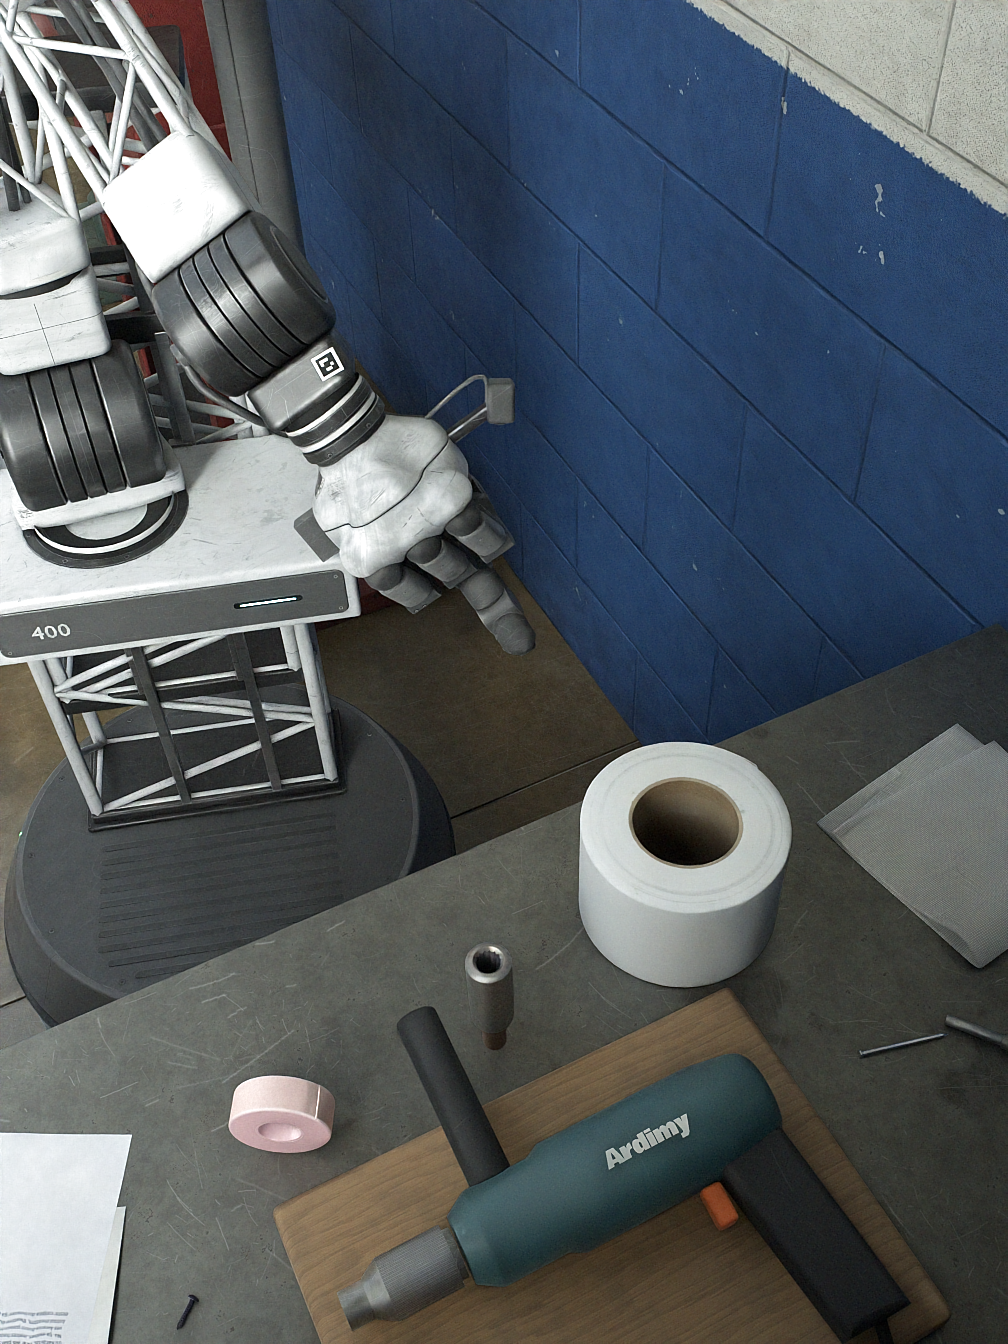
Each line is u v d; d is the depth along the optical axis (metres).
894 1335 0.850
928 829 1.118
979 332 1.193
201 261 0.795
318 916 1.088
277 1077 0.923
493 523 0.886
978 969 1.038
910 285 1.254
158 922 1.740
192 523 1.336
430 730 2.335
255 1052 1.011
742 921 0.983
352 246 2.791
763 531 1.665
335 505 0.865
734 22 1.355
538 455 2.260
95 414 1.213
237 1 1.117
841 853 1.113
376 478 0.835
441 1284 0.839
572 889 1.097
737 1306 0.864
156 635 1.325
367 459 0.843
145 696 1.691
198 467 1.393
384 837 1.820
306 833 1.826
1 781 2.289
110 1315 0.886
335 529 0.871
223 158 0.833
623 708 2.319
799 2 1.255
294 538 1.317
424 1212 0.909
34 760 2.317
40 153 1.129
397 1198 0.916
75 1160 0.959
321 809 1.854
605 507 2.082
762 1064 0.972
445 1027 1.020
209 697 1.886
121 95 0.846
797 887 1.092
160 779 1.867
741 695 1.884
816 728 1.201
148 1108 0.984
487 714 2.355
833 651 1.615
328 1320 0.866
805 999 1.026
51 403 1.206
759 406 1.570
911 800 1.136
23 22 0.893
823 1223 0.851
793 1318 0.858
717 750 1.053
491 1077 0.992
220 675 1.697
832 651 1.617
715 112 1.440
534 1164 0.866
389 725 2.345
